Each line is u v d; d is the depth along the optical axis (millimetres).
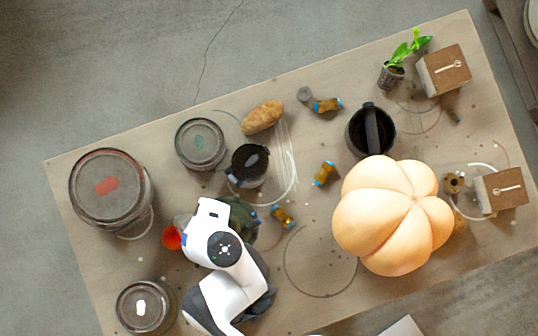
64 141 3237
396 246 2289
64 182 2492
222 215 2260
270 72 3265
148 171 2498
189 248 2208
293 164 2506
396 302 3227
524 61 3162
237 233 2337
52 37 3258
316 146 2511
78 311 3204
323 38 3276
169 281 2482
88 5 3267
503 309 3232
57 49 3255
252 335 2478
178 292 2481
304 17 3279
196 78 3259
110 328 2472
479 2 3294
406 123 2519
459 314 3228
